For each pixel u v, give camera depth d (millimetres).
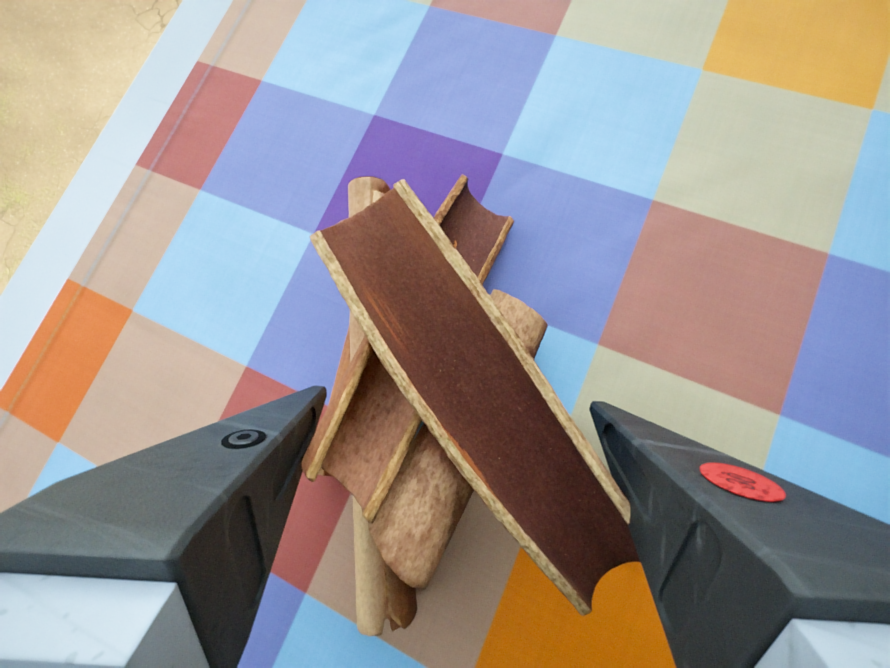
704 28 139
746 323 117
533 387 83
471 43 150
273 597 119
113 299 148
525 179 136
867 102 126
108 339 145
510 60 147
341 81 155
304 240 143
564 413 79
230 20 169
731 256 122
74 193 165
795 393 112
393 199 86
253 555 65
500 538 114
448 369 91
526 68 145
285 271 141
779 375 113
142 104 170
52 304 151
